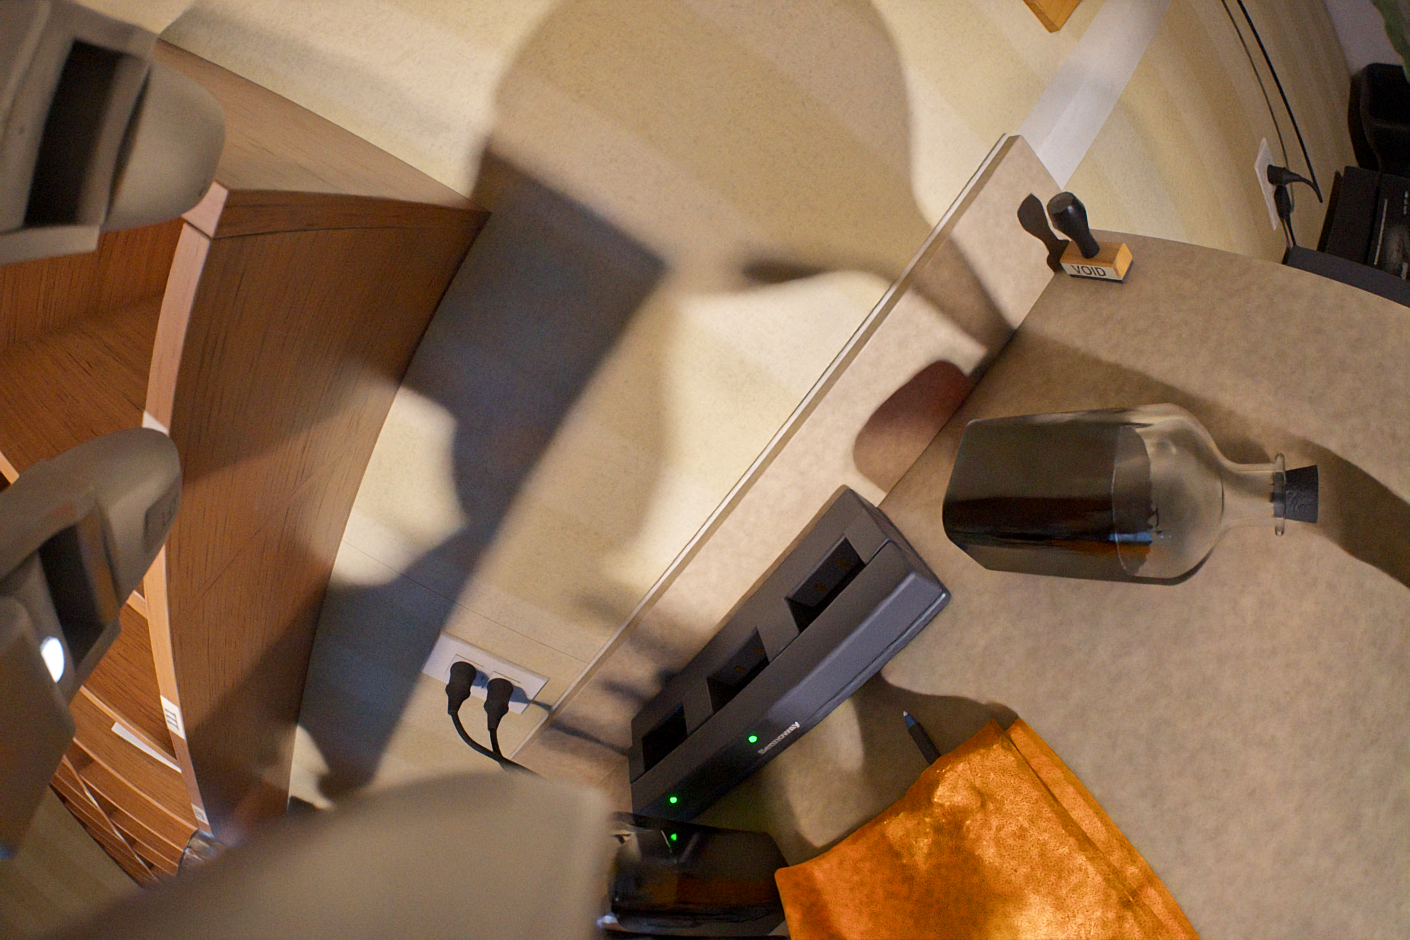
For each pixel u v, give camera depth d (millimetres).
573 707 443
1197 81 257
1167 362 211
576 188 282
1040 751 182
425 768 502
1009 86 272
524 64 241
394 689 438
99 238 123
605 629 430
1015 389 317
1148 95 270
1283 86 238
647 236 301
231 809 222
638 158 279
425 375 317
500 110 252
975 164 299
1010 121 285
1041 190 292
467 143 258
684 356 338
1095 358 263
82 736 146
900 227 316
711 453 371
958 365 345
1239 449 155
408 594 390
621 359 333
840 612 297
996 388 334
